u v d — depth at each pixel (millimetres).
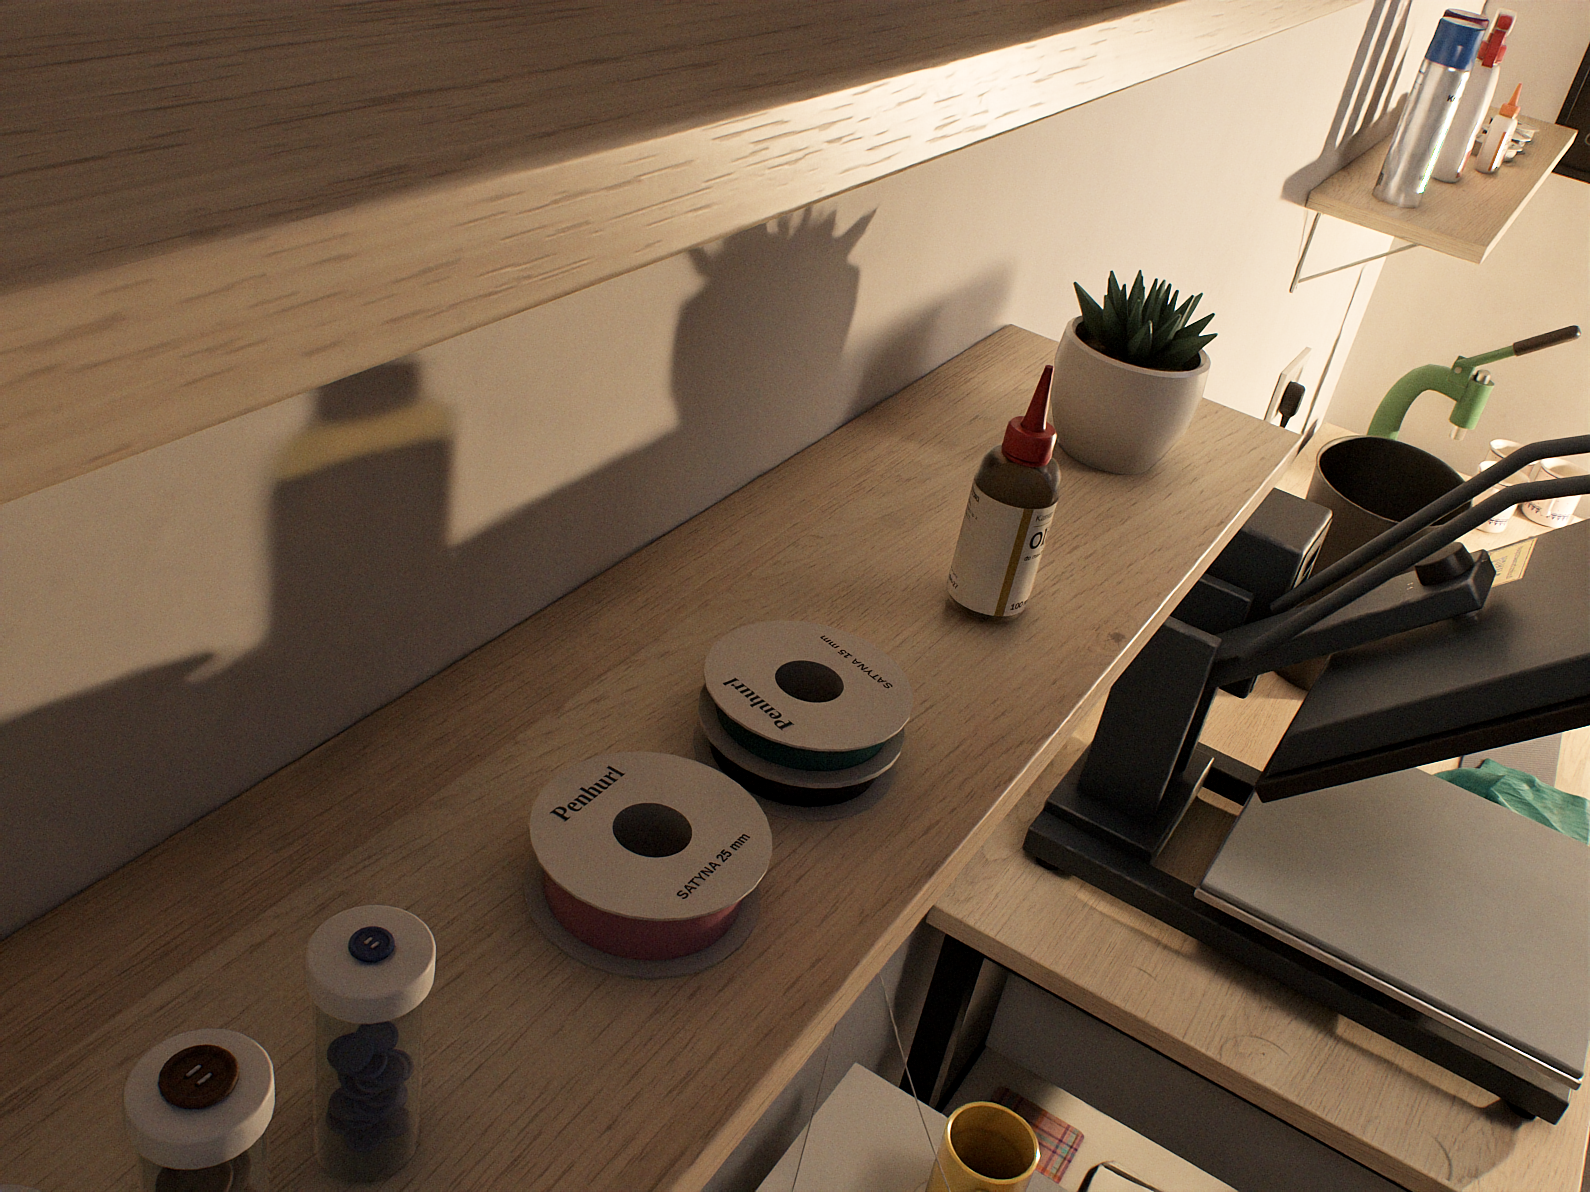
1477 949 1501
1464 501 1479
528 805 567
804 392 827
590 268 215
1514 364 2737
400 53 224
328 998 385
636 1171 443
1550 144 2364
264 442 486
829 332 823
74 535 435
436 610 608
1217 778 1806
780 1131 1471
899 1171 1349
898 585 747
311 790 553
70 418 149
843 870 567
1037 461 691
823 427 869
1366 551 1547
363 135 190
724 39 267
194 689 505
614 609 686
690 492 758
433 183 181
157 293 152
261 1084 356
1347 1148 1436
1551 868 1635
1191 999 1536
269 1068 360
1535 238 2641
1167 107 1200
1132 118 1133
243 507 490
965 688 682
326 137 187
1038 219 1043
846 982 521
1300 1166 1551
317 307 172
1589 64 2482
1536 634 1334
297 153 181
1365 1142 1423
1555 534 1548
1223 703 2008
